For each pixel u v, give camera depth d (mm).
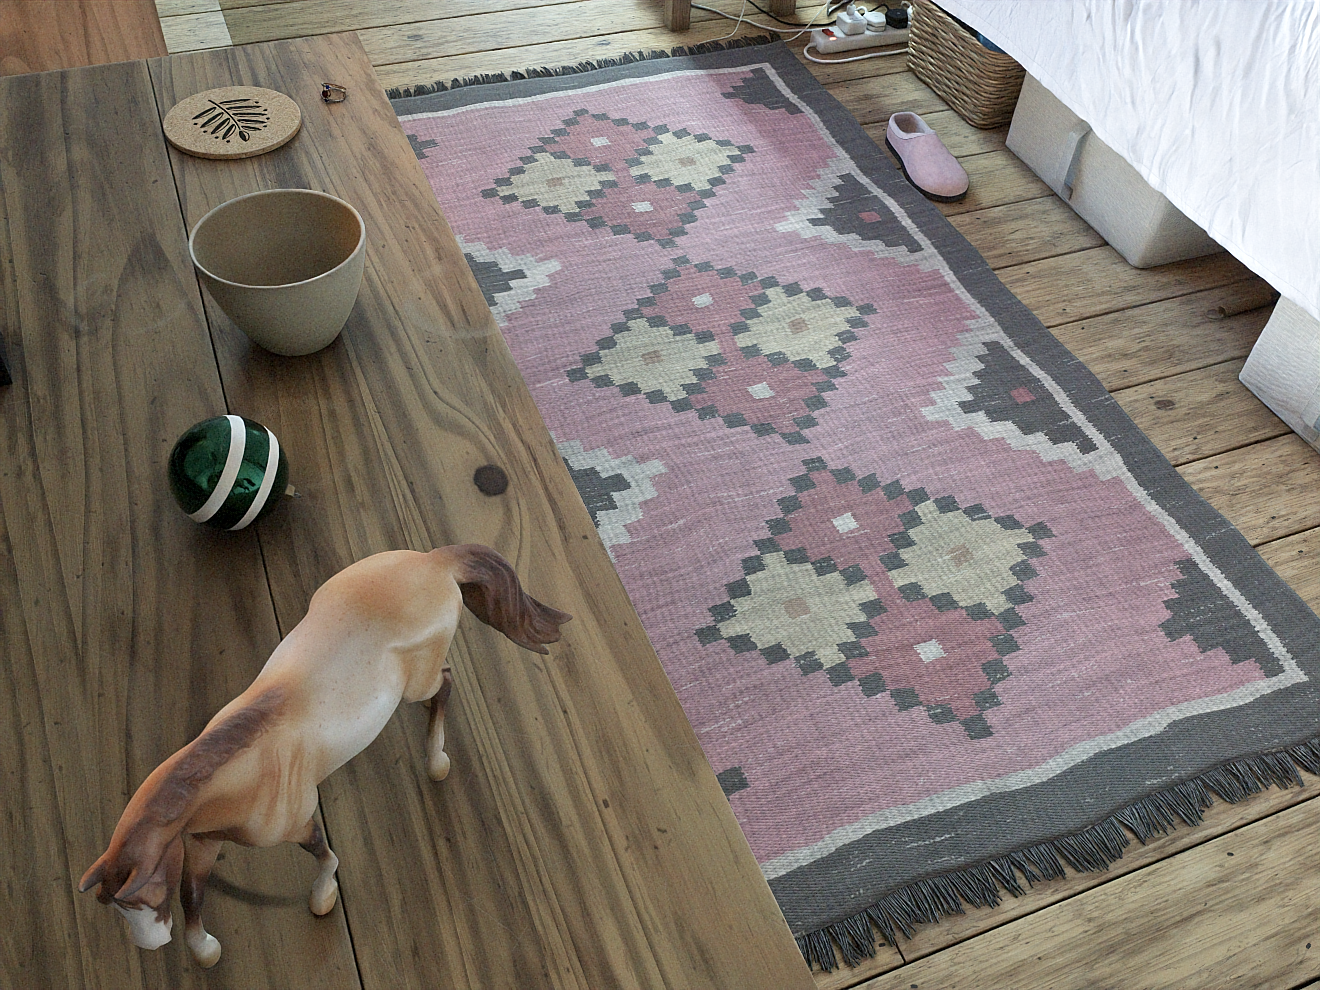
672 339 1901
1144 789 1388
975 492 1699
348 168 882
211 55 986
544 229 2085
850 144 2337
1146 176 1884
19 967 477
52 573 612
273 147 892
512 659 590
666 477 1691
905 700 1453
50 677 570
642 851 524
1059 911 1287
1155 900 1301
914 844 1324
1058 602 1569
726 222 2132
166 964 481
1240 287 2089
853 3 2784
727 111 2400
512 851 521
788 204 2182
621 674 588
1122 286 2073
